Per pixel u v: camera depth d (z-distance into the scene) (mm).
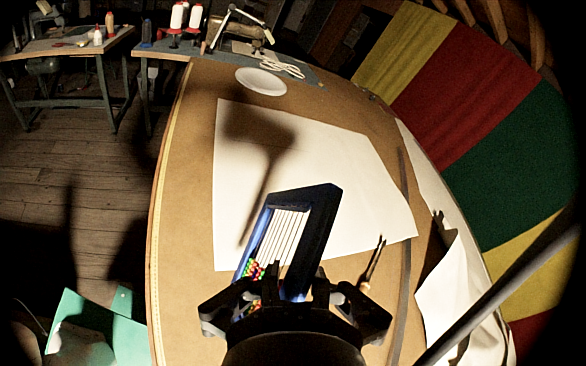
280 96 1030
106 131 1304
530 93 987
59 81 1307
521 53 972
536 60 732
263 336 66
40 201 754
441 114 2231
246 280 146
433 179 1354
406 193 943
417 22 2285
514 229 1240
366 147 1081
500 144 1457
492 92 1459
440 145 2266
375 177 922
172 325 298
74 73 1471
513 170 1307
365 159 987
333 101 1321
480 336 445
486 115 1599
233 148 656
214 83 866
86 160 1090
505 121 1361
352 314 119
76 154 1067
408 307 530
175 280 358
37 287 504
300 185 676
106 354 264
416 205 957
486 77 1488
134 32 2611
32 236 623
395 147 1326
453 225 1062
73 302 310
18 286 420
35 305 442
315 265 162
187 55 964
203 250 425
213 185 540
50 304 507
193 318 325
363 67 3649
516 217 1234
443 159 2227
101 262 815
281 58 1522
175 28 811
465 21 1479
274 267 176
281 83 1119
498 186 1489
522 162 1196
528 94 1015
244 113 801
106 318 340
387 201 844
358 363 53
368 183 861
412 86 2637
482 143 1682
